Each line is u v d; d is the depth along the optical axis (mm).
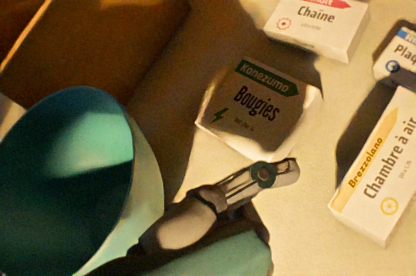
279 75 367
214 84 427
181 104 436
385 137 275
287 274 311
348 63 366
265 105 360
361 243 296
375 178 266
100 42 411
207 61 446
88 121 380
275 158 342
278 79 366
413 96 277
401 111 277
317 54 386
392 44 332
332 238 308
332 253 303
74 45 388
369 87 348
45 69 372
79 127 386
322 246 309
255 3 452
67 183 407
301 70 387
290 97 352
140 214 278
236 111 371
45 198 392
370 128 332
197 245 181
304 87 350
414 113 272
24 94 363
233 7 465
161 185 328
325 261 303
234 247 185
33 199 382
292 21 390
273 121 350
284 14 398
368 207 260
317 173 337
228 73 425
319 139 349
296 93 351
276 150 337
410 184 253
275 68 402
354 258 293
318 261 305
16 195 367
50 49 368
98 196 420
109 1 399
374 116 334
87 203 416
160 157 418
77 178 411
